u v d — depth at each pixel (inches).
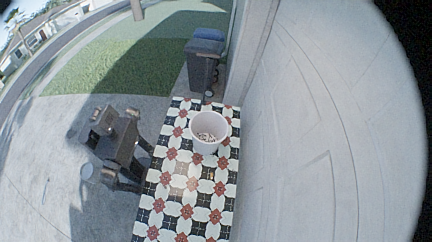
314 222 13.12
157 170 43.62
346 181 9.58
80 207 63.17
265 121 37.63
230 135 49.09
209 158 45.53
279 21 25.95
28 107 100.82
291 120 23.95
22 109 101.13
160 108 90.34
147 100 93.38
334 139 12.38
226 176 43.25
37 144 78.82
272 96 34.66
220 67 111.14
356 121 8.62
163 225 37.14
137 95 95.62
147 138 81.23
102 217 62.28
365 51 4.83
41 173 69.06
